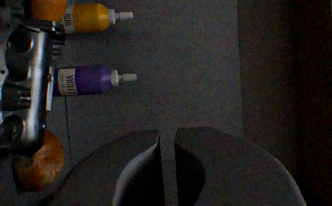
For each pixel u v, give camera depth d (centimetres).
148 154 12.9
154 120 86.7
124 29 84.9
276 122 88.4
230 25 85.7
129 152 12.6
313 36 75.6
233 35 85.9
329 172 72.0
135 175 12.1
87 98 85.8
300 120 86.9
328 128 71.2
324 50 70.7
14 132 46.2
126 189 11.3
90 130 86.4
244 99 87.7
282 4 86.4
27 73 49.7
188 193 13.1
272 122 88.4
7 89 45.0
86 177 10.7
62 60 85.0
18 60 47.4
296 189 9.6
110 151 12.9
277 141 88.7
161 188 14.7
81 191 10.0
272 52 87.1
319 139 76.1
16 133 47.2
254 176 10.3
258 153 11.8
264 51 87.0
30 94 48.3
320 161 76.2
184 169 13.0
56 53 53.9
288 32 86.9
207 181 10.2
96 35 84.8
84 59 85.1
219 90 86.7
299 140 88.5
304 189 87.0
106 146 13.6
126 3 84.5
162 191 15.4
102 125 86.4
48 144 57.3
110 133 86.6
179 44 85.6
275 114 88.2
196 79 86.4
